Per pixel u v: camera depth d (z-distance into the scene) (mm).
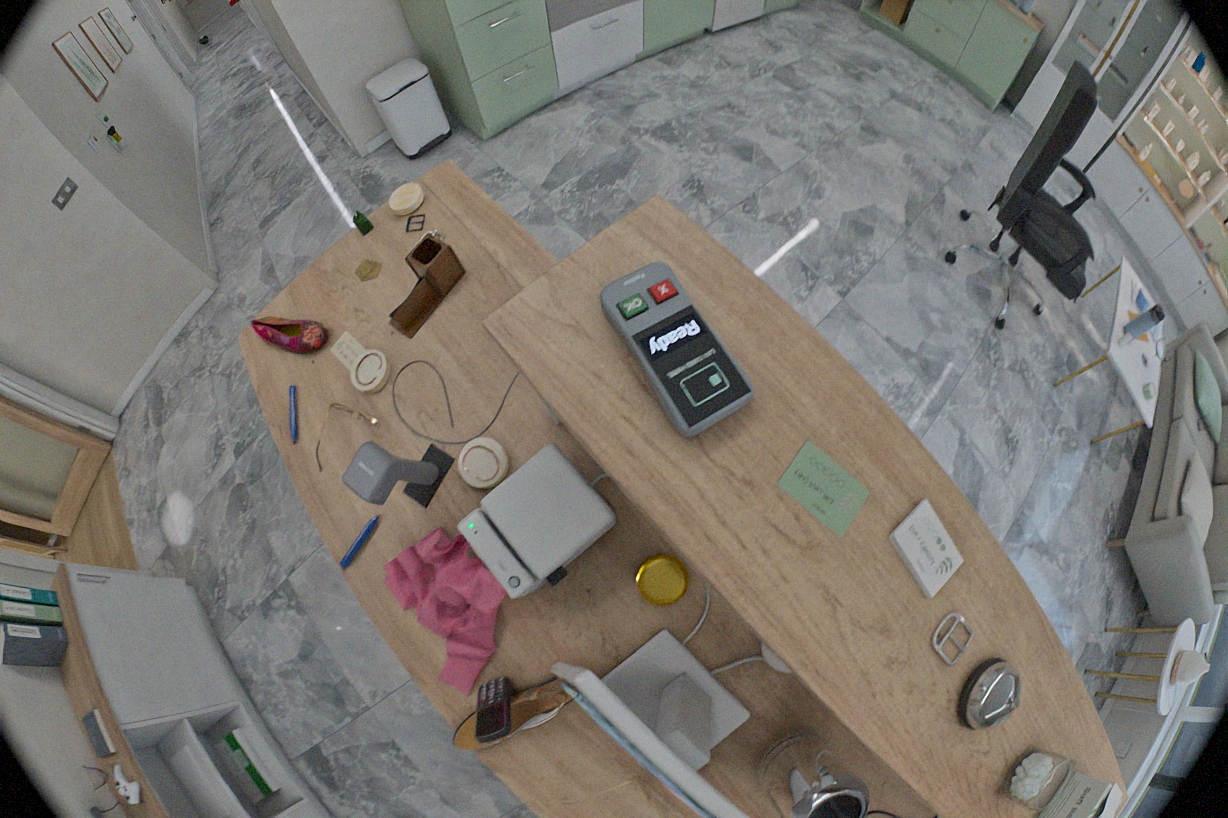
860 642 346
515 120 2056
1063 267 1109
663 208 504
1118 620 1040
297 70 2098
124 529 1477
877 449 404
